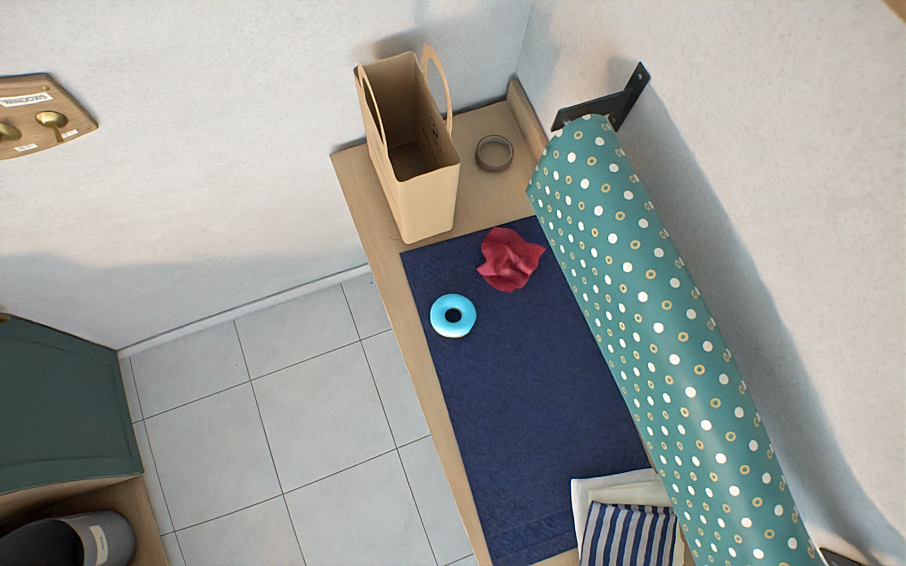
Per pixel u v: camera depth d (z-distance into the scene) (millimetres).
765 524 553
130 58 706
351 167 1127
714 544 637
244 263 1532
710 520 632
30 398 1201
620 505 922
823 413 583
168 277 1427
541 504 939
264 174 1147
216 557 1675
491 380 1000
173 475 1747
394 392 1870
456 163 866
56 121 721
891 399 484
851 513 586
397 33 899
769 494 558
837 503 601
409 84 969
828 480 604
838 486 590
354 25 843
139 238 1182
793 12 443
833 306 522
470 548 1731
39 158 802
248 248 1452
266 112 962
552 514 935
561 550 917
